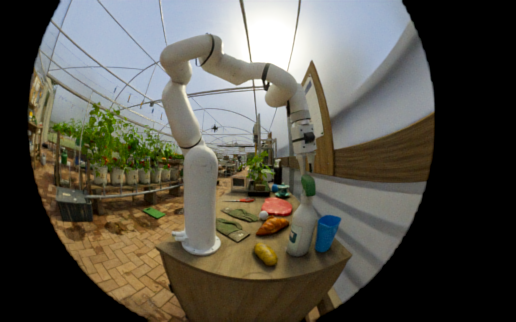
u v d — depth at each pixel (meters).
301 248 0.157
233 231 0.322
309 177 0.238
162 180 2.299
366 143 0.181
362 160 0.190
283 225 0.316
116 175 1.139
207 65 0.342
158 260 0.487
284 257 0.164
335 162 0.347
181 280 0.122
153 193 1.824
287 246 0.194
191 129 0.305
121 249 0.344
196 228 0.227
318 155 0.494
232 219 0.436
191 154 0.279
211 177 0.281
